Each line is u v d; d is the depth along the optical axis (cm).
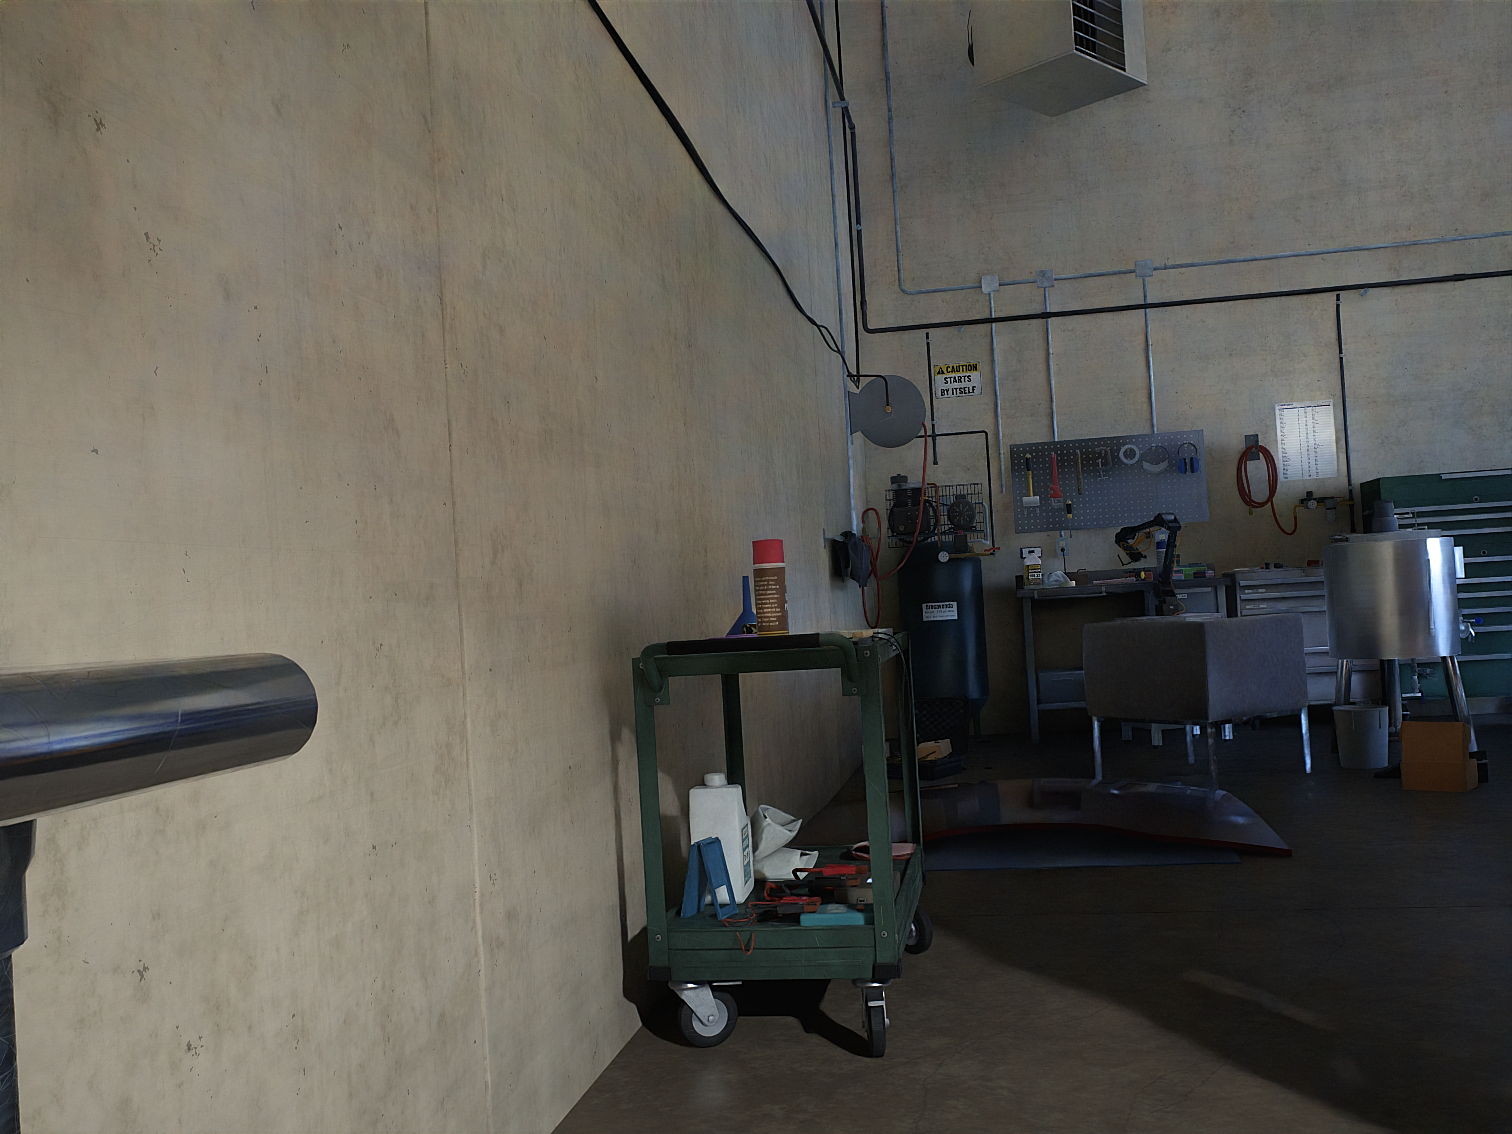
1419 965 311.0
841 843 481.6
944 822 481.8
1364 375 828.8
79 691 32.0
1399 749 678.3
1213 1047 265.0
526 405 253.0
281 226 168.9
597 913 275.5
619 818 294.7
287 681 40.6
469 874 213.4
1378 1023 273.1
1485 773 561.8
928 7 877.7
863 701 270.3
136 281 139.5
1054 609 860.3
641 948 305.1
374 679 185.8
